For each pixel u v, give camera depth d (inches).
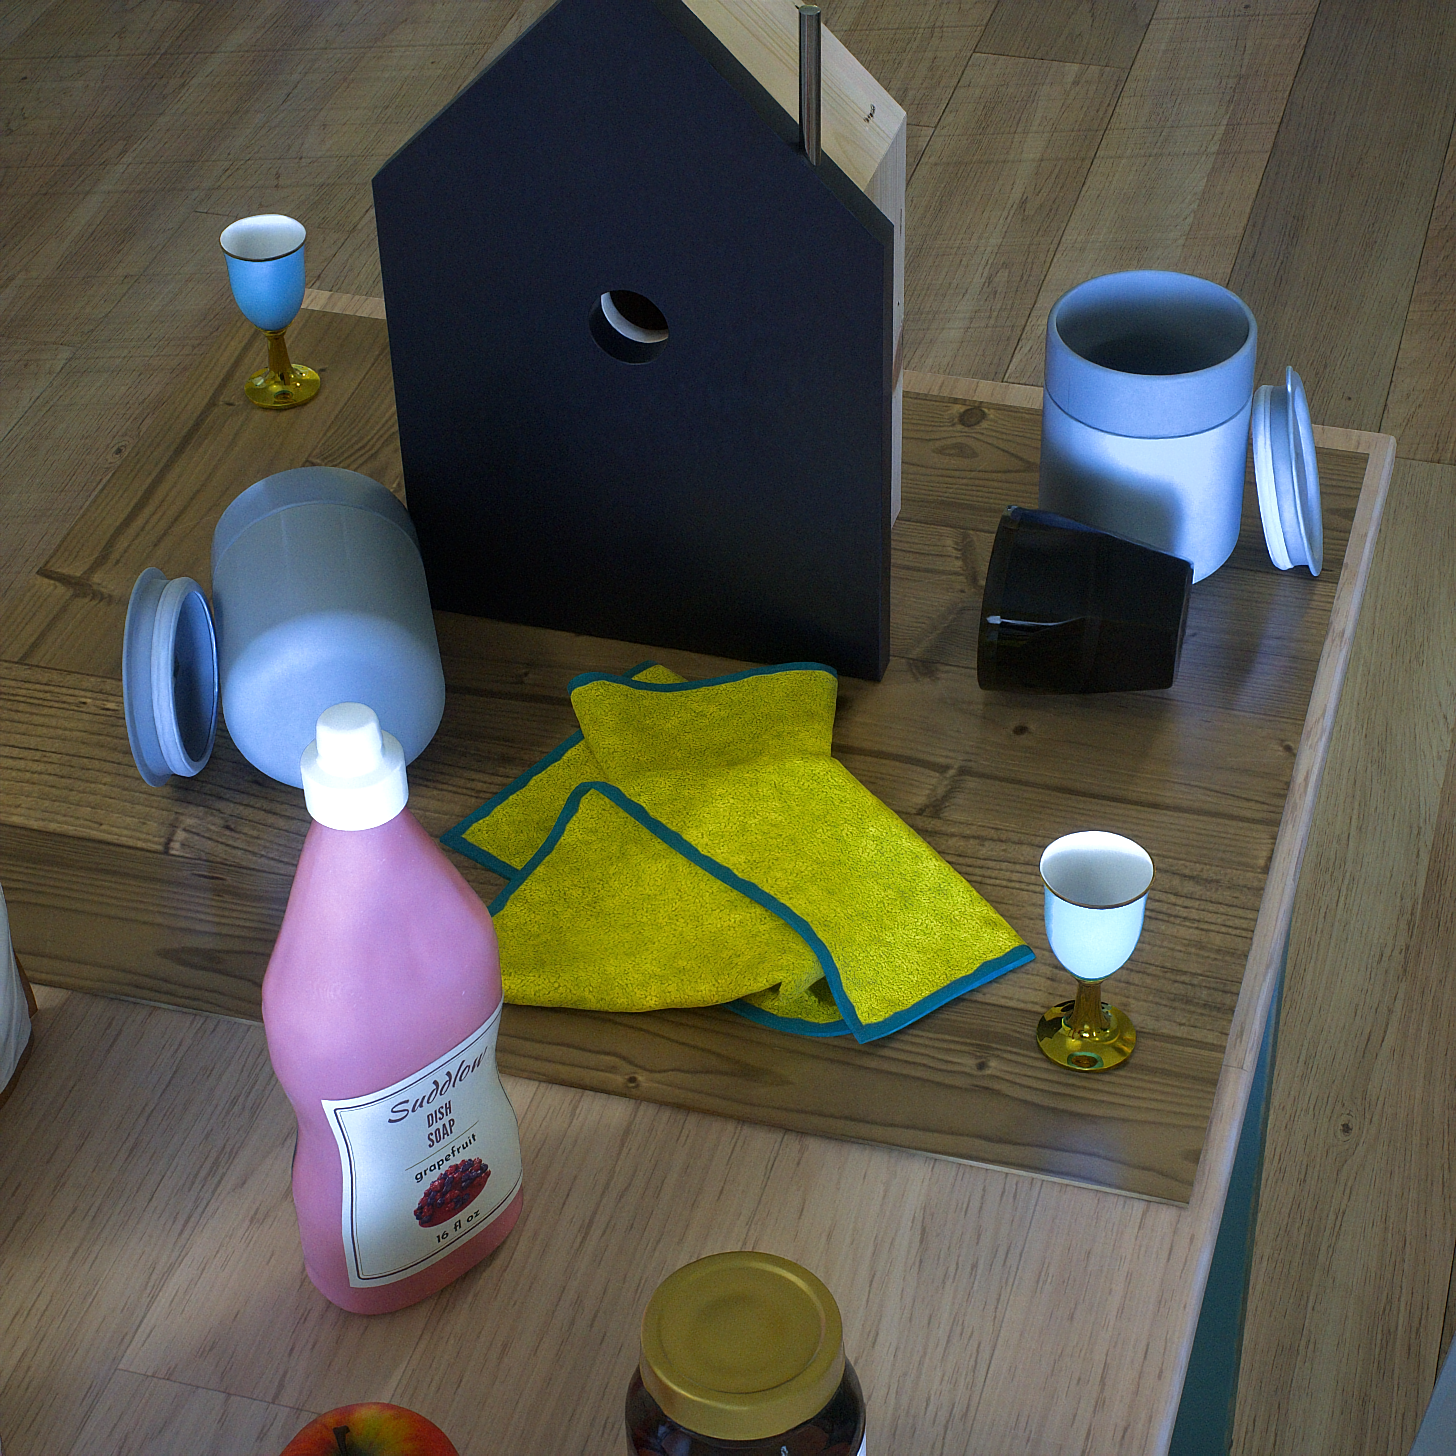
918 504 53.66
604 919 45.35
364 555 47.53
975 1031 43.81
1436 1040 92.04
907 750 48.59
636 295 51.62
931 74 139.01
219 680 50.42
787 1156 42.23
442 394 48.83
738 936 44.13
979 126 135.28
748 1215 41.43
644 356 47.53
